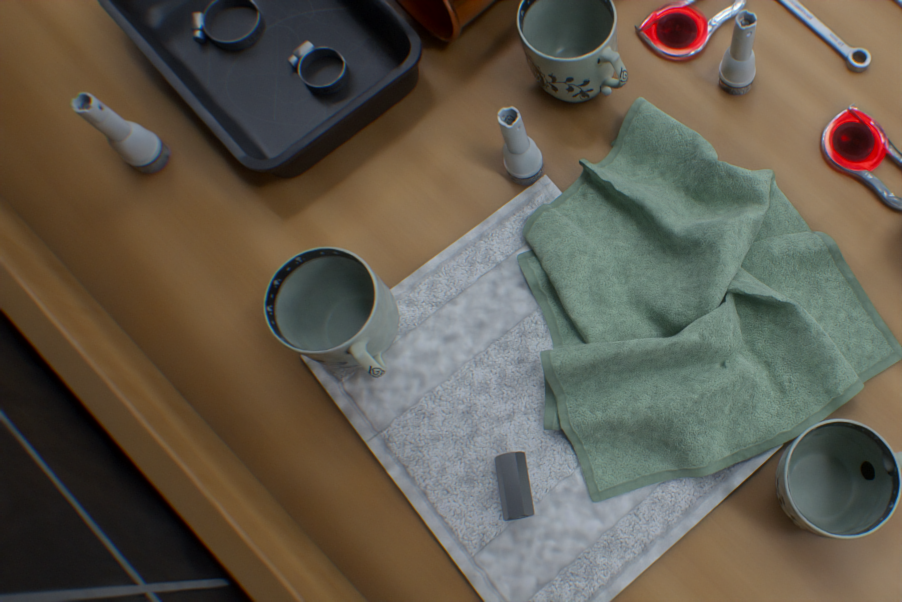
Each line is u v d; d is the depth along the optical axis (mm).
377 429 491
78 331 441
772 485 489
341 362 459
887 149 550
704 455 475
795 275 520
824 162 553
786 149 555
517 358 505
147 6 566
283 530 446
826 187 547
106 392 418
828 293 521
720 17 578
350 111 512
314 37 569
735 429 489
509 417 495
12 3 577
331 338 496
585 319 495
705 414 477
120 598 314
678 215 517
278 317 453
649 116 532
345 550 474
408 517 480
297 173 532
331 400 499
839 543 480
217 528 399
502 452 488
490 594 465
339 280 491
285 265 448
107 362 438
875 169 552
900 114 565
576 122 558
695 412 474
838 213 542
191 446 437
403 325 510
